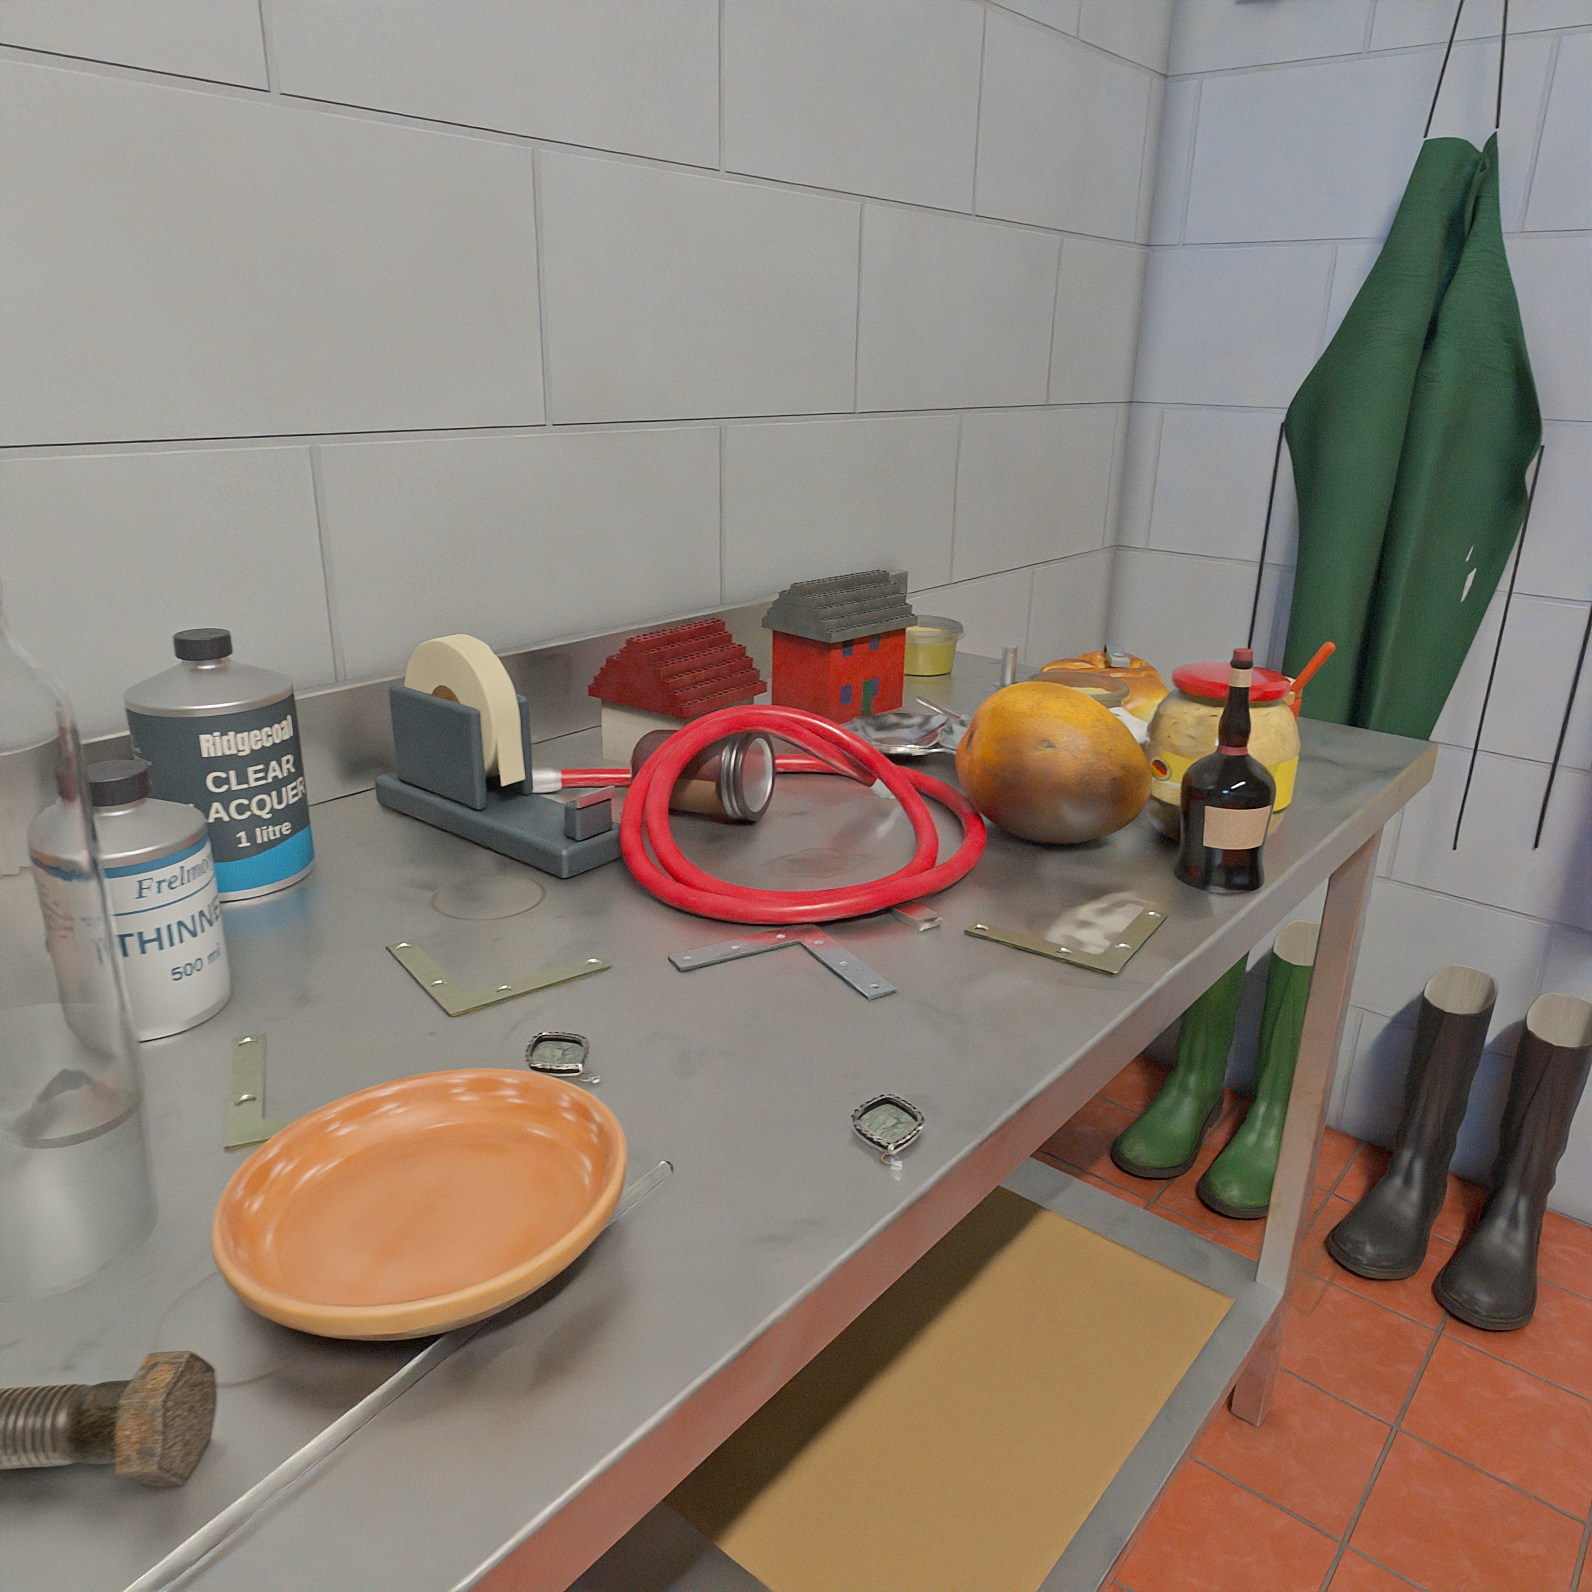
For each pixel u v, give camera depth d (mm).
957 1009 686
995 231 1537
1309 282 1729
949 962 739
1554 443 1593
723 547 1288
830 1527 1102
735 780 911
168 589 861
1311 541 1697
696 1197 530
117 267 789
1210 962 782
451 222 962
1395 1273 1684
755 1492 1135
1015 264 1589
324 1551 372
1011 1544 1090
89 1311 461
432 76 922
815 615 1160
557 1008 679
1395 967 1897
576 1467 401
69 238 765
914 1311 1353
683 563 1248
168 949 631
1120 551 2011
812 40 1216
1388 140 1625
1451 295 1565
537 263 1031
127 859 606
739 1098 600
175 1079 606
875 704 1237
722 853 891
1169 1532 1326
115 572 831
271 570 915
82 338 783
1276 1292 1391
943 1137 574
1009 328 1613
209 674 776
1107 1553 1084
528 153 1000
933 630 1438
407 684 934
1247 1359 1312
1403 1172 1762
